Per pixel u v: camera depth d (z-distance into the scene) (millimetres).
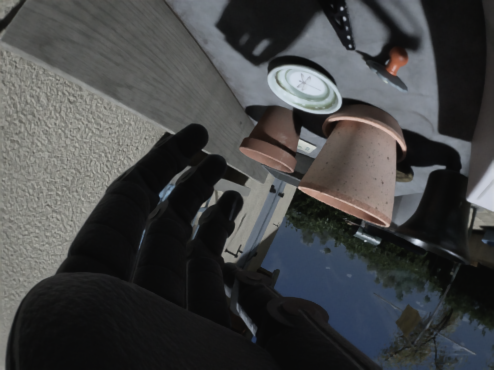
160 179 72
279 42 166
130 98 172
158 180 72
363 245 3884
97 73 122
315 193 297
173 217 80
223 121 369
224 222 105
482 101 56
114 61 131
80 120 183
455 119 108
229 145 435
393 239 714
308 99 239
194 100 268
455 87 79
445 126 128
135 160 308
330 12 93
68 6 55
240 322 2189
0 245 92
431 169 225
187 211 87
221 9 138
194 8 143
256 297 68
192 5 138
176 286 51
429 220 146
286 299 63
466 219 115
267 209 1832
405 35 78
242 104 395
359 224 3253
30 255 144
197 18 160
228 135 411
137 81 168
